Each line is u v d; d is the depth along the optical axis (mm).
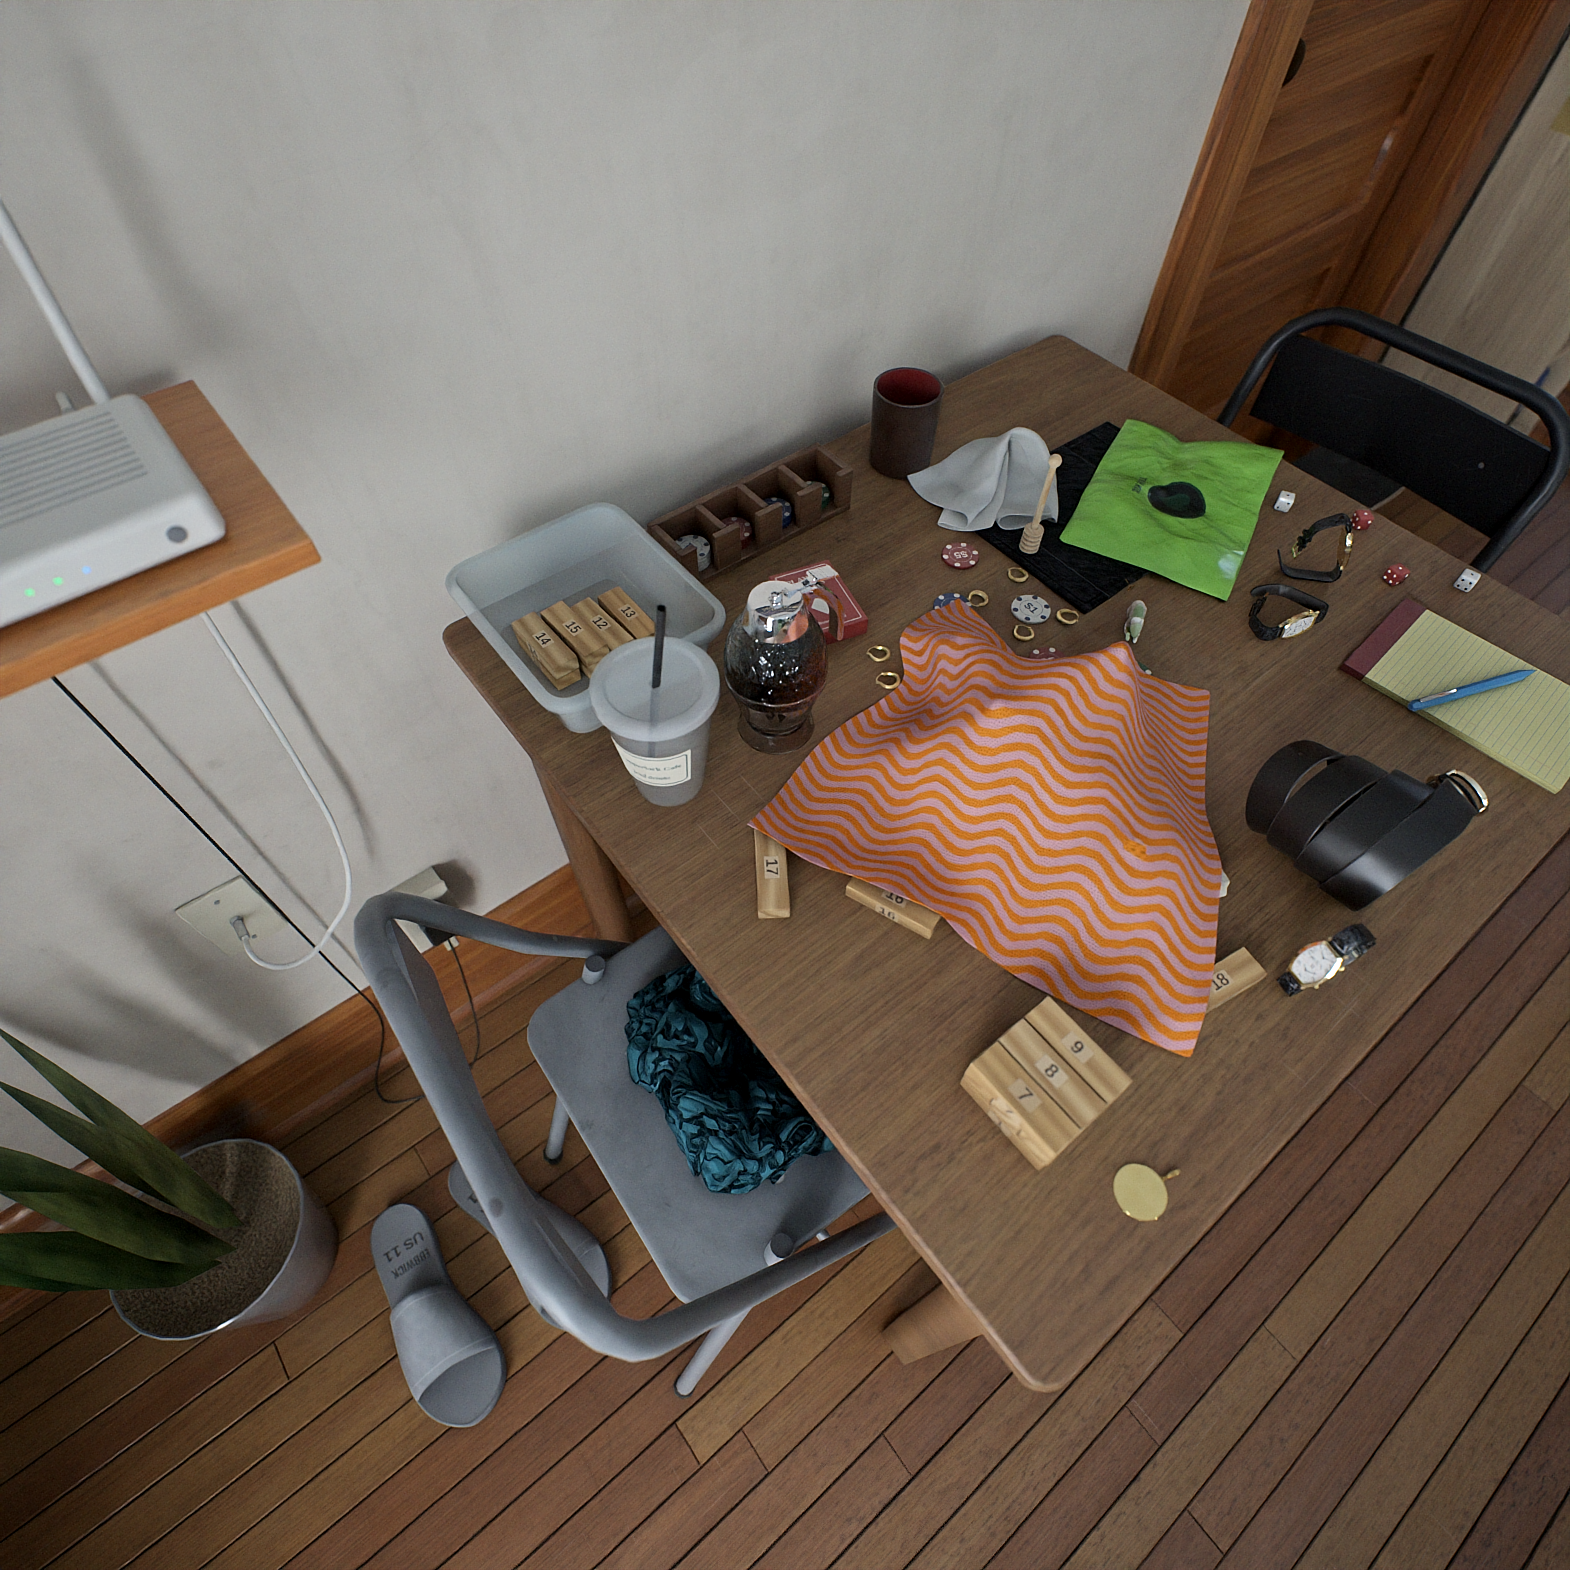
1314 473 2063
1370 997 672
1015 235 1083
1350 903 672
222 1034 1128
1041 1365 538
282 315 654
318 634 843
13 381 583
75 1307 1192
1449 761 798
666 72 710
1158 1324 1196
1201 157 1203
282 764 915
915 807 743
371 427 747
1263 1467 1111
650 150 742
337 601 833
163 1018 1044
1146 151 1132
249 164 586
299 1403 1136
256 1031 1165
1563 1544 1073
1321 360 1193
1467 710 821
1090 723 703
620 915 1329
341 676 890
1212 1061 643
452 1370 1138
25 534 472
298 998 1175
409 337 719
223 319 633
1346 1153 1322
